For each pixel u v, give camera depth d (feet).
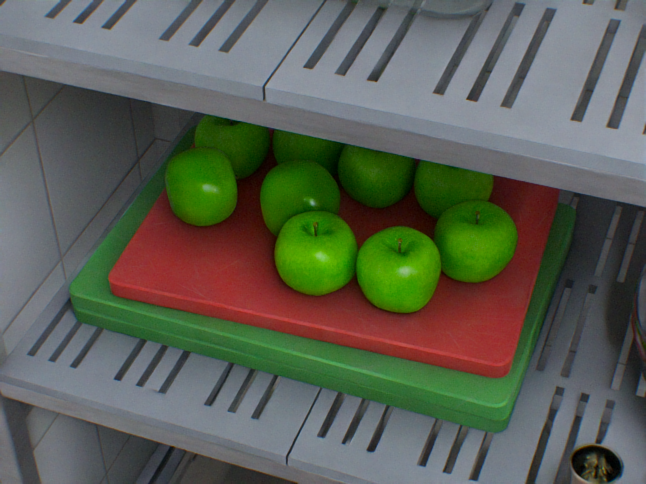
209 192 4.112
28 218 4.656
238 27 3.127
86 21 3.150
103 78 3.088
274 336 3.981
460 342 3.853
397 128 2.858
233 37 3.111
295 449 3.812
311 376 3.972
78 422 5.434
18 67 3.169
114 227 4.389
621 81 2.907
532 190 4.385
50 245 4.858
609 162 2.709
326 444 3.824
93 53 3.048
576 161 2.738
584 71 2.940
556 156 2.749
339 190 4.408
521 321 3.923
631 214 4.582
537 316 4.024
